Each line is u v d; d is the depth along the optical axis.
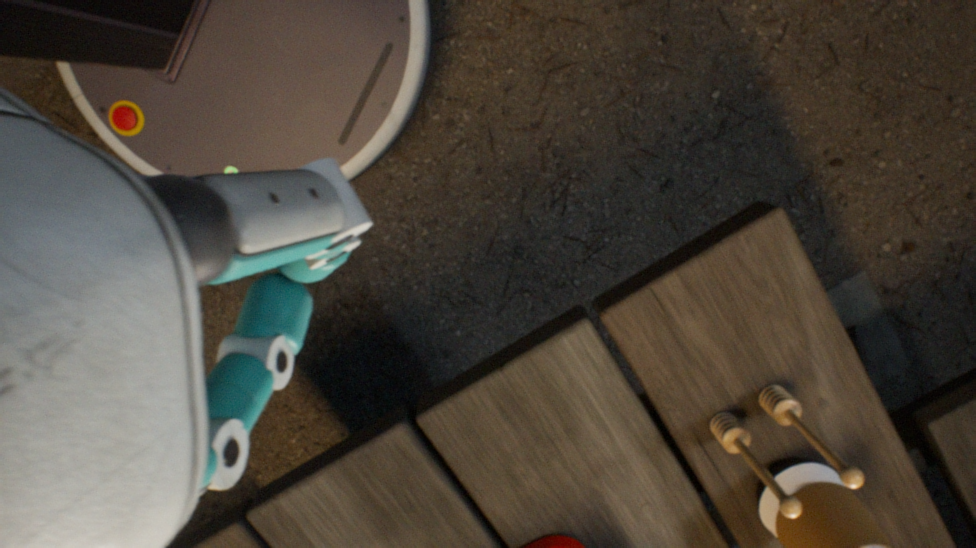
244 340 0.160
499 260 1.222
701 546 0.511
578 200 1.199
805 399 0.482
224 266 0.089
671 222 1.215
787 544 0.454
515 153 1.175
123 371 0.068
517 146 1.172
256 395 0.151
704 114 1.169
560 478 0.492
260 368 0.154
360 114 0.916
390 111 0.917
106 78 0.893
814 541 0.428
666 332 0.466
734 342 0.469
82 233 0.067
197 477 0.082
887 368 1.298
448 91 1.145
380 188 1.183
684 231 1.220
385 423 0.494
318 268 0.160
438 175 1.180
